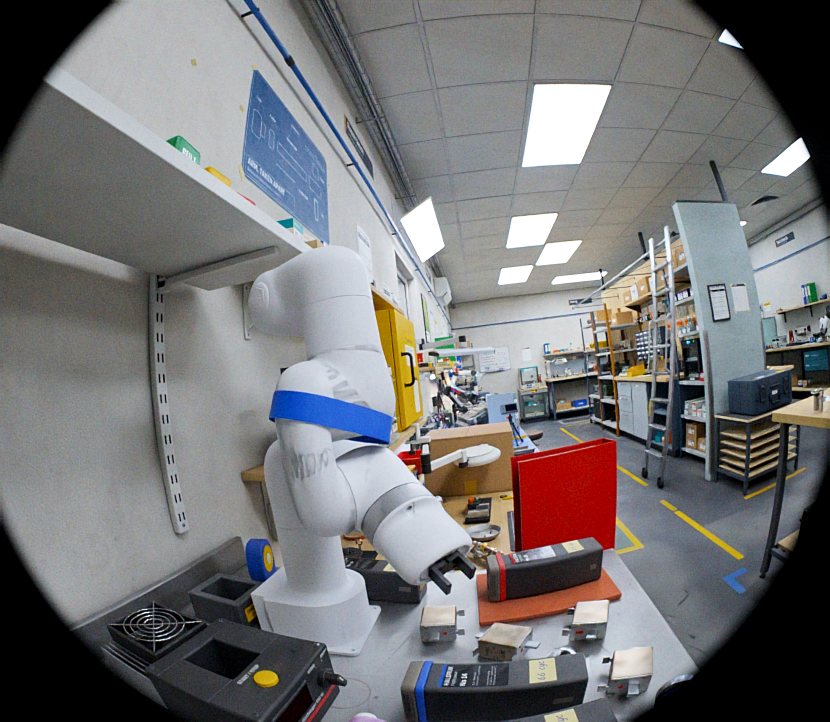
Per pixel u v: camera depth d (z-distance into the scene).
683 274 3.529
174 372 0.608
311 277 0.407
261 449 0.861
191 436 0.626
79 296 0.405
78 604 0.272
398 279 3.676
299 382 0.363
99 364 0.436
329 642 0.388
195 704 0.183
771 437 2.011
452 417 3.848
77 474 0.357
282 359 1.038
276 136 1.090
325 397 0.359
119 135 0.215
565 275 7.642
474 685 0.245
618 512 2.607
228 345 0.792
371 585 0.529
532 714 0.220
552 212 4.287
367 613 0.439
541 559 0.471
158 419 0.535
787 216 3.796
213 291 0.754
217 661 0.276
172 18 0.522
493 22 1.523
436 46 1.722
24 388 0.294
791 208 3.470
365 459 0.389
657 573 1.555
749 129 2.030
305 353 1.193
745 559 1.237
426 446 1.315
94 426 0.408
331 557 0.436
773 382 2.009
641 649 0.248
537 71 1.921
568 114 2.352
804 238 3.469
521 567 0.467
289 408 0.353
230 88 0.808
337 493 0.343
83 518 0.344
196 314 0.690
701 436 3.202
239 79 0.849
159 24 0.488
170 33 0.531
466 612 0.464
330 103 1.689
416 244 3.543
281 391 0.365
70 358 0.381
